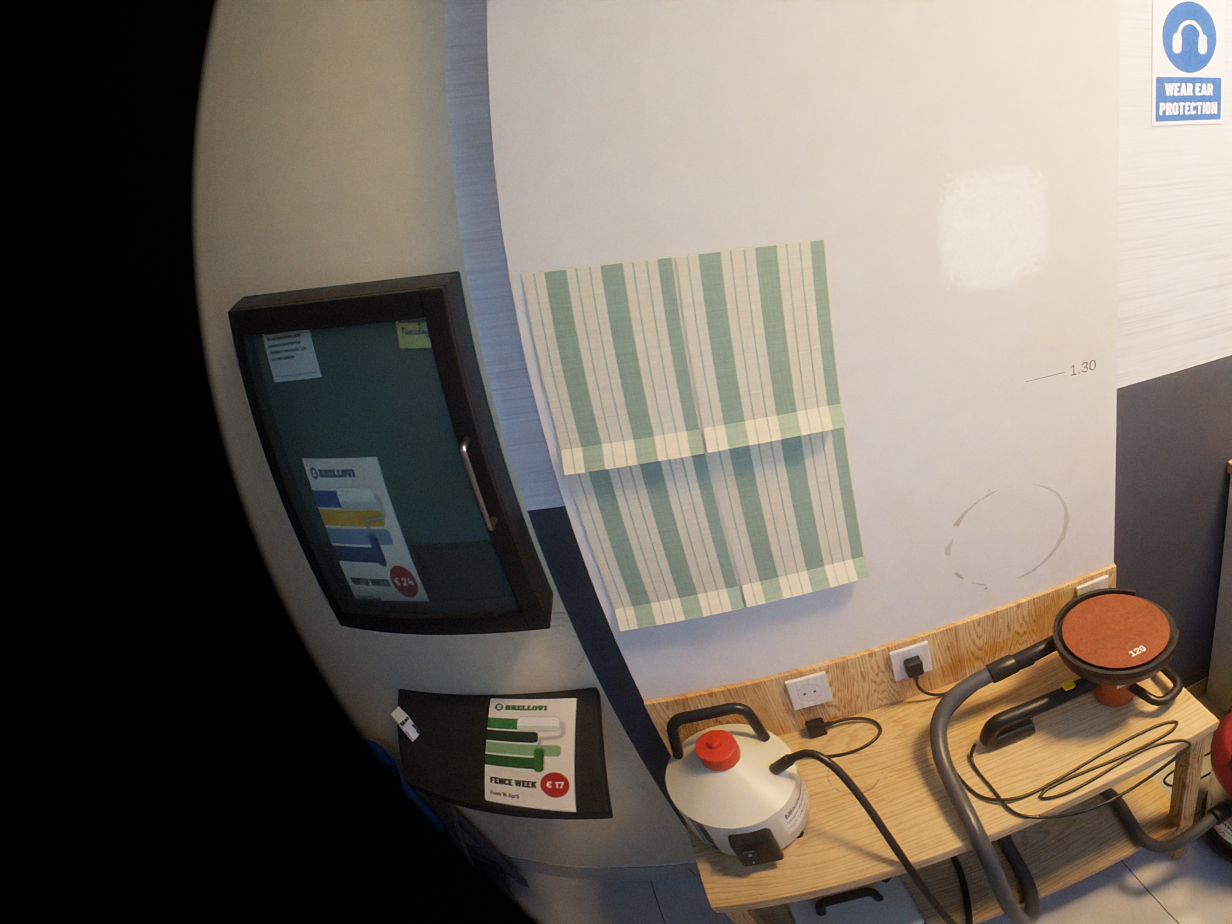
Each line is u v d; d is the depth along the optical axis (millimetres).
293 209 604
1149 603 1341
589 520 898
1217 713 1834
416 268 759
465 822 637
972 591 1320
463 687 785
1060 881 1138
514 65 774
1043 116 1245
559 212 840
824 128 1042
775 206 1018
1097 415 1418
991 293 1244
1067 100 1266
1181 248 1546
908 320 1166
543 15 786
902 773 1063
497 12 747
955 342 1220
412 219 749
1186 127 1501
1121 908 1176
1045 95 1241
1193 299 1590
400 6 690
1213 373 1666
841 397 1119
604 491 911
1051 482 1383
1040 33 1216
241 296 514
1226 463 1753
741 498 1040
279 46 545
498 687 835
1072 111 1275
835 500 1133
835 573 1138
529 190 811
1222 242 1611
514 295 814
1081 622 1285
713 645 1034
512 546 794
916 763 1091
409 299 689
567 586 928
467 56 771
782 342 1050
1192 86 1490
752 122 980
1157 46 1425
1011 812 989
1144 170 1458
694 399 983
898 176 1119
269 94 543
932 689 1289
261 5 493
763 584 1071
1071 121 1278
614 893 881
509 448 866
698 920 917
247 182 522
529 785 652
